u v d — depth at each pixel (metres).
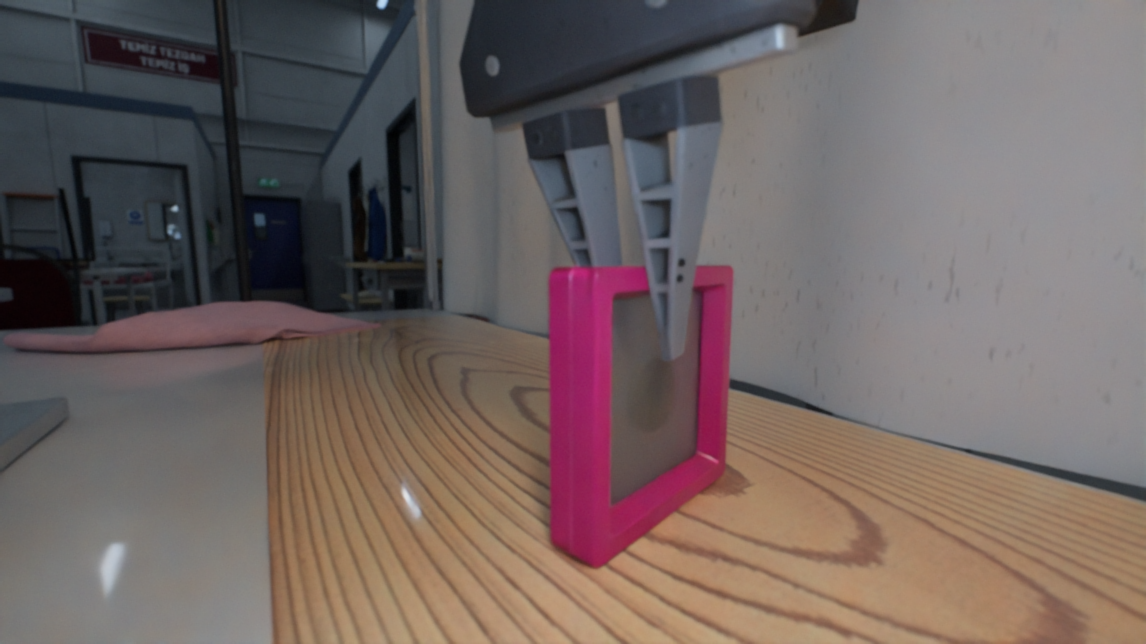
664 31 0.116
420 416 0.305
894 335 0.283
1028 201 0.234
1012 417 0.247
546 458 0.240
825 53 0.323
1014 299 0.242
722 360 0.209
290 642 0.124
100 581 0.153
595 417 0.145
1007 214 0.241
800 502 0.197
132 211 8.600
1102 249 0.218
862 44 0.295
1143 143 0.206
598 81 0.148
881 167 0.285
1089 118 0.217
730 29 0.108
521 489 0.208
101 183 8.350
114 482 0.221
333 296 8.015
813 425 0.289
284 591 0.144
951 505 0.195
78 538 0.176
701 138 0.135
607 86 0.146
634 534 0.167
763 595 0.142
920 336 0.273
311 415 0.307
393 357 0.490
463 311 0.930
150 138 6.325
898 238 0.279
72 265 3.005
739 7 0.104
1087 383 0.226
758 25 0.109
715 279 0.197
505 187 0.712
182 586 0.150
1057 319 0.231
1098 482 0.763
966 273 0.255
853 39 0.301
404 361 0.471
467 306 0.921
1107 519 0.184
